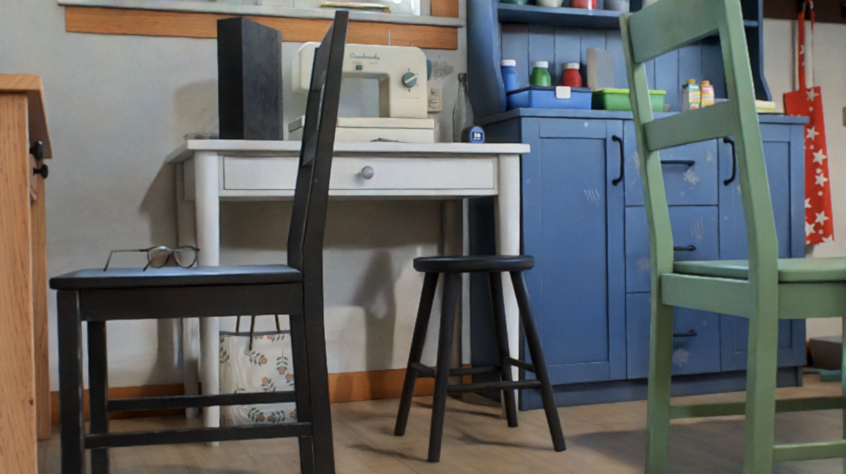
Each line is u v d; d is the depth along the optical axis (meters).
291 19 2.929
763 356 1.456
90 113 2.757
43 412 2.511
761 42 3.266
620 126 2.874
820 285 1.477
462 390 2.252
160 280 1.646
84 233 2.756
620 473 2.078
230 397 2.042
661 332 1.804
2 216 1.366
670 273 1.805
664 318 1.805
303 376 2.066
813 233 3.488
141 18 2.784
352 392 3.013
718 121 1.521
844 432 1.916
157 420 2.760
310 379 1.714
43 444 2.462
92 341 1.987
